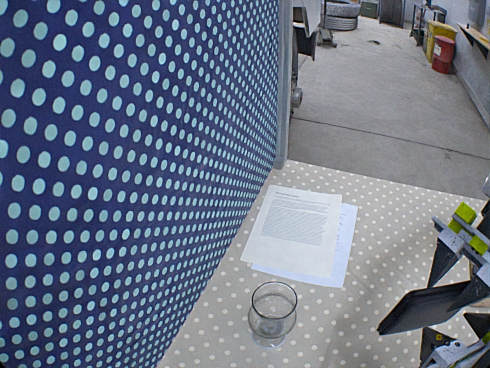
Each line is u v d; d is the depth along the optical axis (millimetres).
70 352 231
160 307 432
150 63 317
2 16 136
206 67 438
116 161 298
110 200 297
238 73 554
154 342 424
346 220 760
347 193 844
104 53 249
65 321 231
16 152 177
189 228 490
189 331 518
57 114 213
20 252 183
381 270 617
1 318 149
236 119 591
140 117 322
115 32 254
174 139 399
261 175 847
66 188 235
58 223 228
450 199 779
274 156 946
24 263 187
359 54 4272
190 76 403
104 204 288
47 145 208
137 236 353
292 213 792
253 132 705
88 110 247
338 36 5129
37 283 200
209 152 508
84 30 218
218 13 432
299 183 890
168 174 401
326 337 494
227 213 650
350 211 785
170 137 389
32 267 196
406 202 793
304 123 2626
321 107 2862
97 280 285
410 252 646
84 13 211
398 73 3674
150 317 405
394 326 300
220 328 527
